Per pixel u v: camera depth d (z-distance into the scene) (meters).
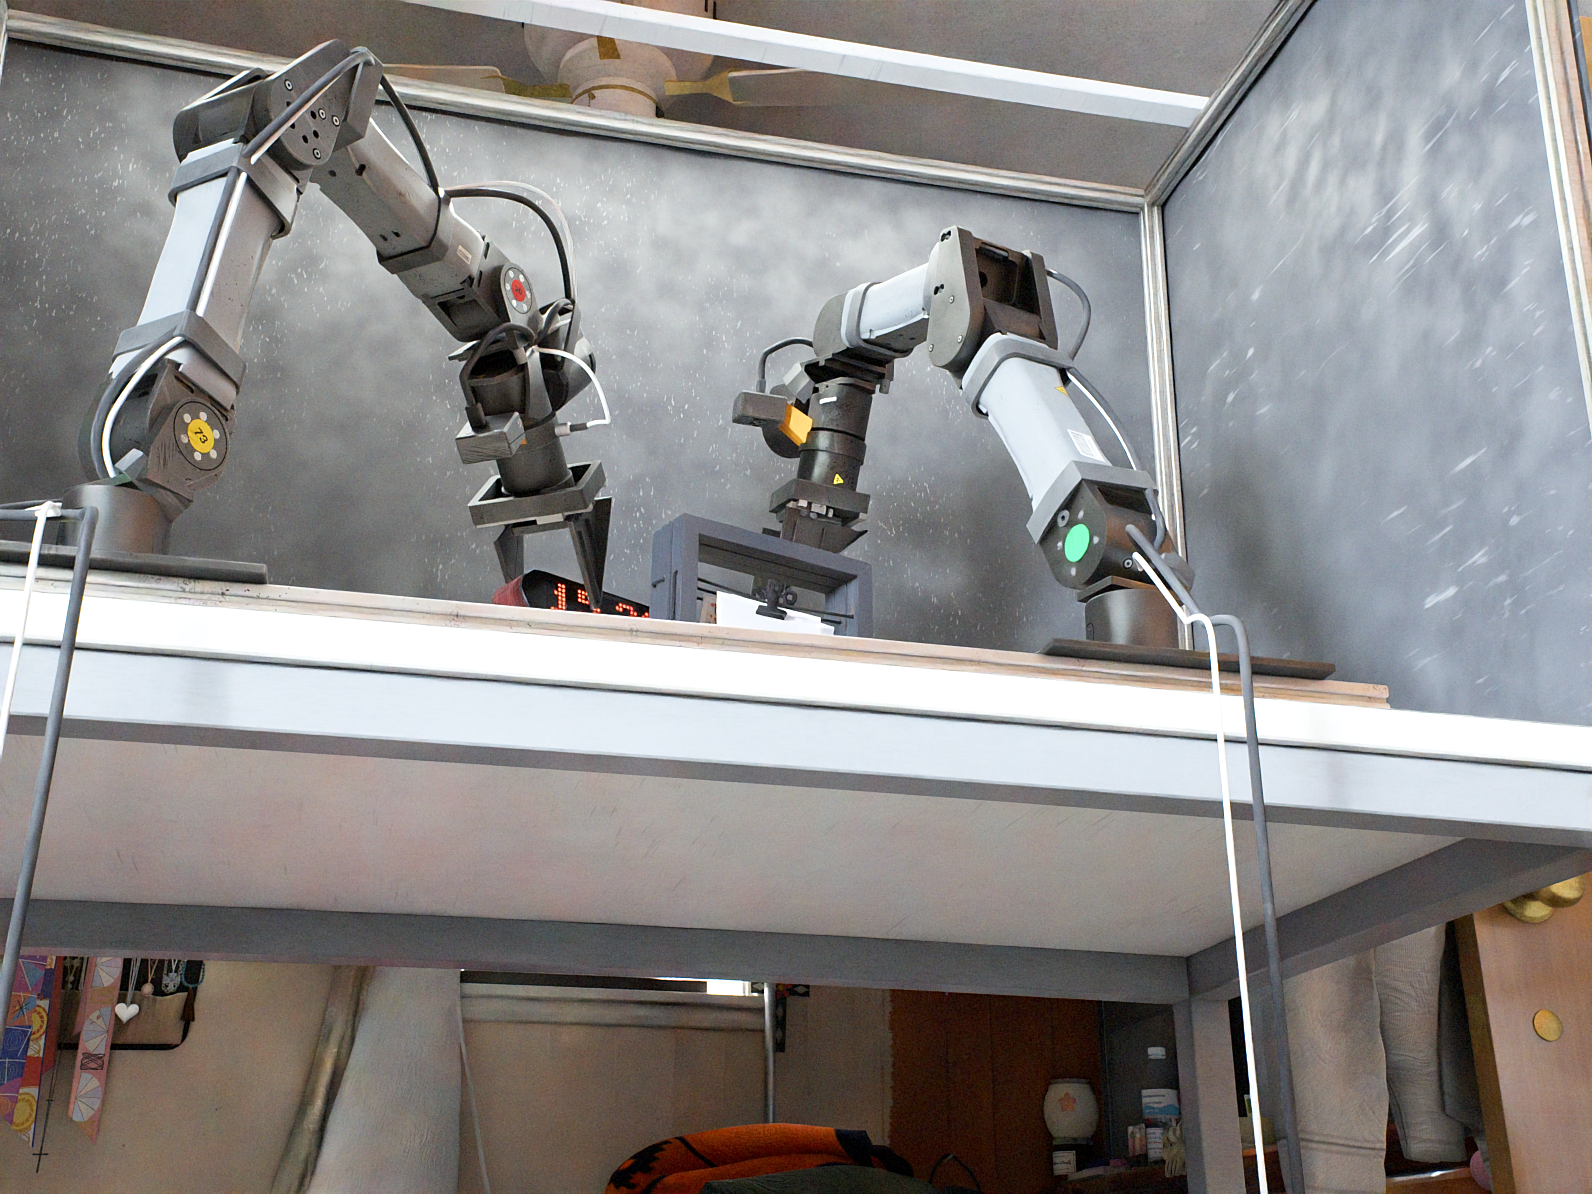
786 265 2.028
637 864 1.453
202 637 1.001
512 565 1.543
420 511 1.821
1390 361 1.621
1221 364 1.959
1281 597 1.780
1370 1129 1.794
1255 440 1.860
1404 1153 1.822
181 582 1.022
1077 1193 3.601
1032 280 1.492
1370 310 1.661
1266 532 1.819
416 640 1.028
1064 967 1.748
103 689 0.989
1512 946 1.822
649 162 2.035
